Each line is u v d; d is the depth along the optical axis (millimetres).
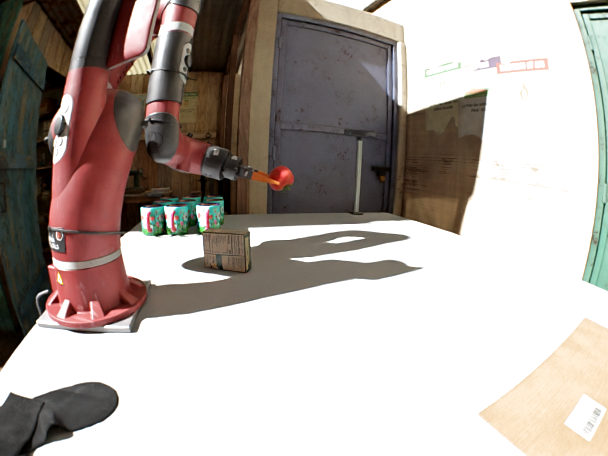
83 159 310
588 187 763
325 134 1828
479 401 235
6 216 914
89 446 139
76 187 306
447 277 621
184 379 273
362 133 1390
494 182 1307
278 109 1670
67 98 277
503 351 319
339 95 1797
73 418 160
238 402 252
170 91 501
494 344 340
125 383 242
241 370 305
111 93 359
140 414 205
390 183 2064
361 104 1868
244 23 2037
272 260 711
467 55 1309
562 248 921
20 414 117
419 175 1903
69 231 305
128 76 2618
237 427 217
